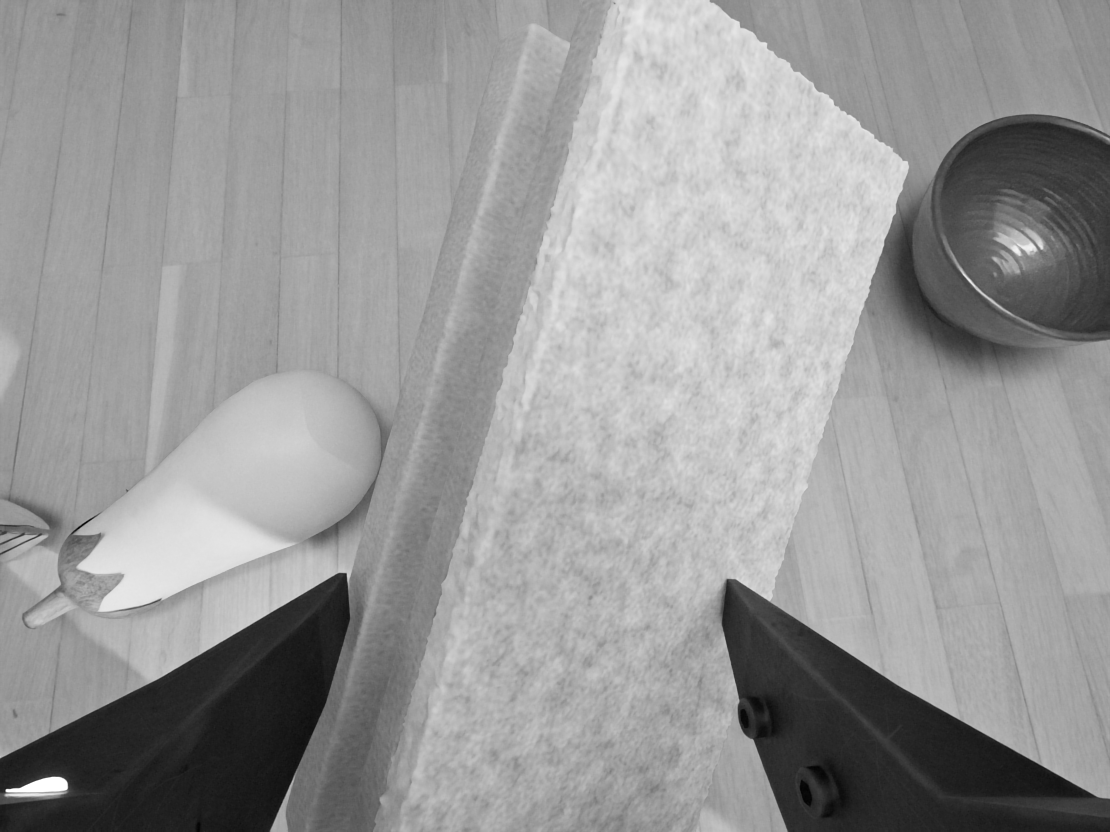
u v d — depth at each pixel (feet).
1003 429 1.173
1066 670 1.064
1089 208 1.132
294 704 0.322
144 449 1.132
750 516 0.400
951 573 1.102
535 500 0.306
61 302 1.202
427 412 0.379
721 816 0.997
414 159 1.299
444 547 0.324
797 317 0.383
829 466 1.148
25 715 1.016
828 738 0.279
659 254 0.316
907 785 0.231
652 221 0.309
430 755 0.305
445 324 0.377
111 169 1.280
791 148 0.350
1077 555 1.115
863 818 0.257
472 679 0.308
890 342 1.214
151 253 1.233
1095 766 1.027
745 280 0.352
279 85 1.340
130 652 1.043
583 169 0.288
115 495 1.110
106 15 1.379
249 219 1.256
